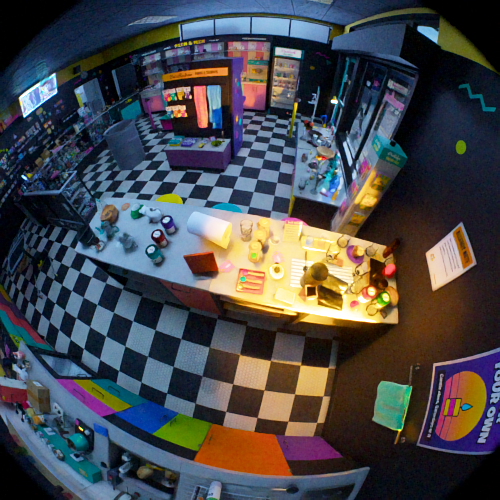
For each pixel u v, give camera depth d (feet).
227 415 4.704
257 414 4.746
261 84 11.289
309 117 14.085
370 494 1.031
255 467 2.266
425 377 1.889
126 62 9.609
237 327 6.070
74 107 9.199
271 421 4.627
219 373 5.356
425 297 2.563
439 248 2.326
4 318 2.821
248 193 8.812
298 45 8.389
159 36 7.616
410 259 3.238
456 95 1.019
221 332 5.976
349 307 3.388
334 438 3.558
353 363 4.503
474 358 1.028
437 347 1.900
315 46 8.082
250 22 6.963
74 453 1.285
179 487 1.585
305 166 7.483
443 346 1.772
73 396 2.244
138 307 6.204
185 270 3.669
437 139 2.107
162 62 10.092
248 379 5.296
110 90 12.330
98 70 8.813
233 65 5.425
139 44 7.951
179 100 7.009
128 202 4.532
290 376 5.345
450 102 1.292
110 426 2.075
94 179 9.775
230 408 4.824
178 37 8.104
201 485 1.682
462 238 1.752
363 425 2.816
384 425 2.029
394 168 3.325
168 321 6.052
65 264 6.828
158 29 6.803
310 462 2.484
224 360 5.559
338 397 4.509
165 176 9.448
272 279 3.633
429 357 1.998
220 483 1.717
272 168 9.803
